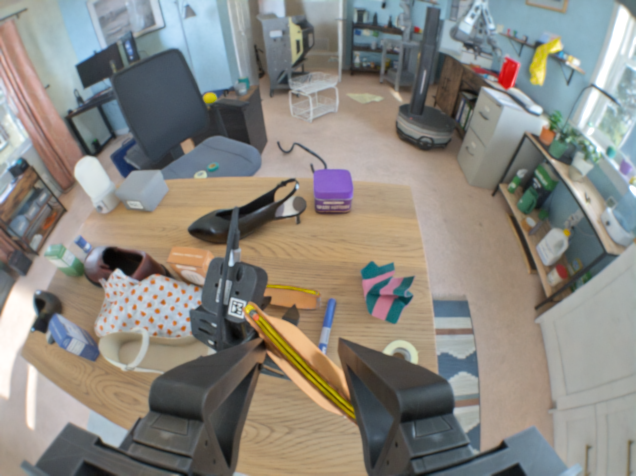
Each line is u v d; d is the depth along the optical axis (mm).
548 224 1260
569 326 750
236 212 179
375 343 367
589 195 762
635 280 394
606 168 705
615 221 559
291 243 487
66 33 1316
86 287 447
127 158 877
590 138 792
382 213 522
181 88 1014
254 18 2906
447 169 1804
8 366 906
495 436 745
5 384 818
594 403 466
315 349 136
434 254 1338
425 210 1539
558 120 875
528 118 1092
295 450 282
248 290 188
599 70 523
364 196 554
